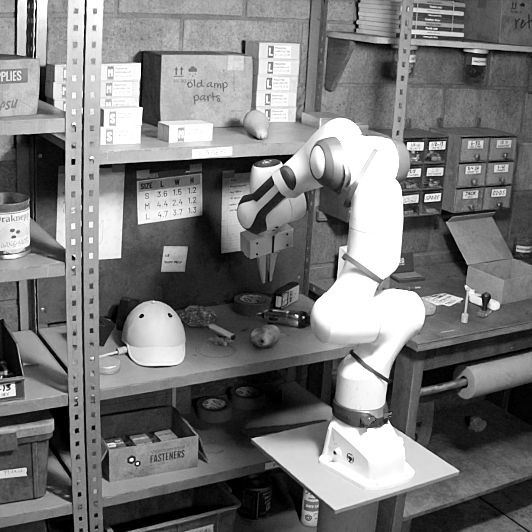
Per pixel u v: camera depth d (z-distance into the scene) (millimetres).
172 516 2877
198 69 2406
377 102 2973
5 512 2209
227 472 2504
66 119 1987
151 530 2502
